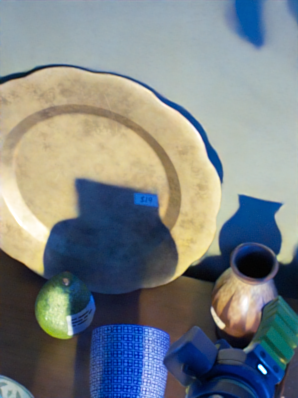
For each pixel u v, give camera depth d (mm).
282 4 698
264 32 725
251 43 738
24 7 764
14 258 1008
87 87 817
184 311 969
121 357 792
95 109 838
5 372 902
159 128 829
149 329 810
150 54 775
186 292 987
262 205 904
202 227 890
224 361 454
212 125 828
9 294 972
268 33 725
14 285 981
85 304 894
